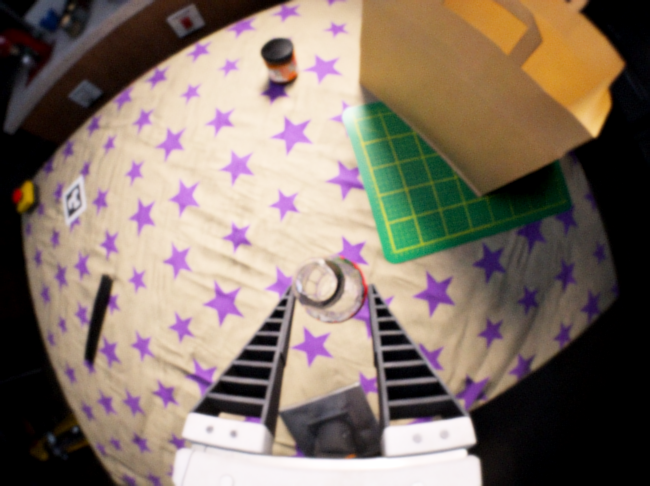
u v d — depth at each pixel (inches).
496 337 16.80
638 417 39.17
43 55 14.67
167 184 18.71
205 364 17.74
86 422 17.99
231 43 19.30
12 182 55.52
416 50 11.23
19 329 51.72
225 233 18.21
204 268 18.14
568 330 16.39
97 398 18.06
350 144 18.13
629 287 43.26
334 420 16.17
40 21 13.15
